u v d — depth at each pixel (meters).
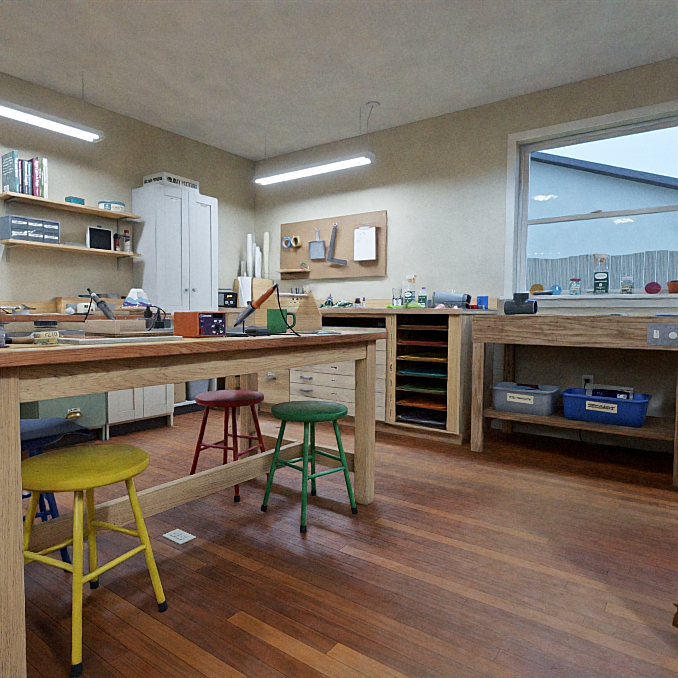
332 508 2.165
